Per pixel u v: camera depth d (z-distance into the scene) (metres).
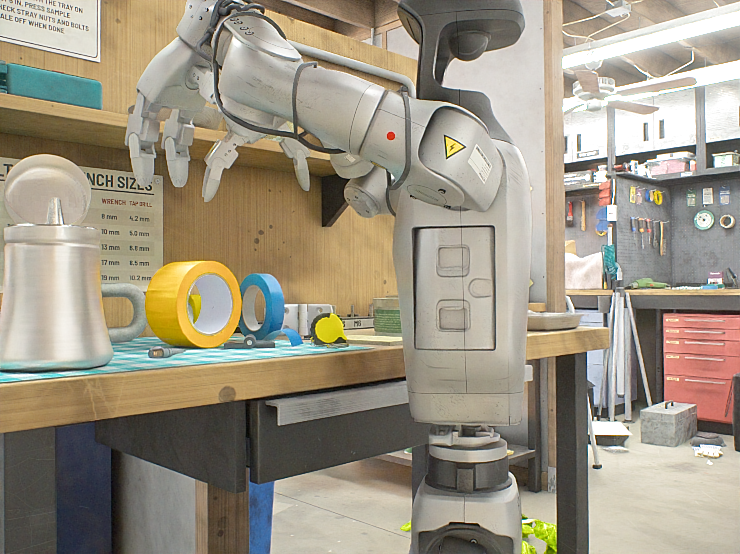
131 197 1.106
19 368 0.643
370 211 1.022
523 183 0.678
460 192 0.615
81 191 0.801
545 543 2.644
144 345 0.957
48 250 0.657
